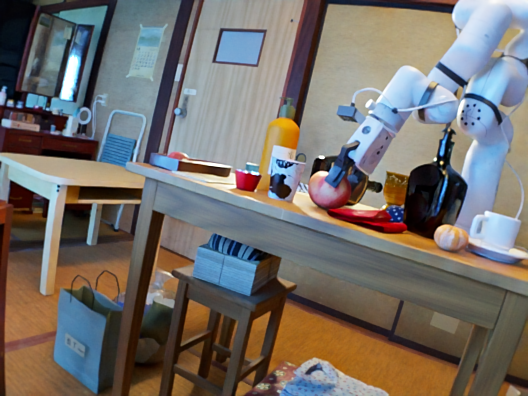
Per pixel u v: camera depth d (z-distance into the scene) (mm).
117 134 2953
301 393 919
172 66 2684
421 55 1958
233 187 873
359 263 683
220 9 2521
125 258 2304
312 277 2230
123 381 972
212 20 2550
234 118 2446
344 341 1866
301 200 935
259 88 2366
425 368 1722
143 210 930
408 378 1599
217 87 2514
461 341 1810
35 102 3668
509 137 895
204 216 842
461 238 634
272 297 1036
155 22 2801
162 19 2767
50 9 3549
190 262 2540
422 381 1590
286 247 750
